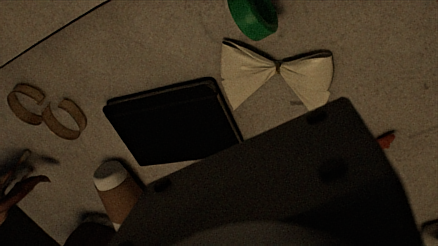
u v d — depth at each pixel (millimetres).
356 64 359
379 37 335
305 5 334
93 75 447
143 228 103
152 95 426
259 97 412
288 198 80
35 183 540
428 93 358
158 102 429
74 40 419
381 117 390
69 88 470
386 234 71
